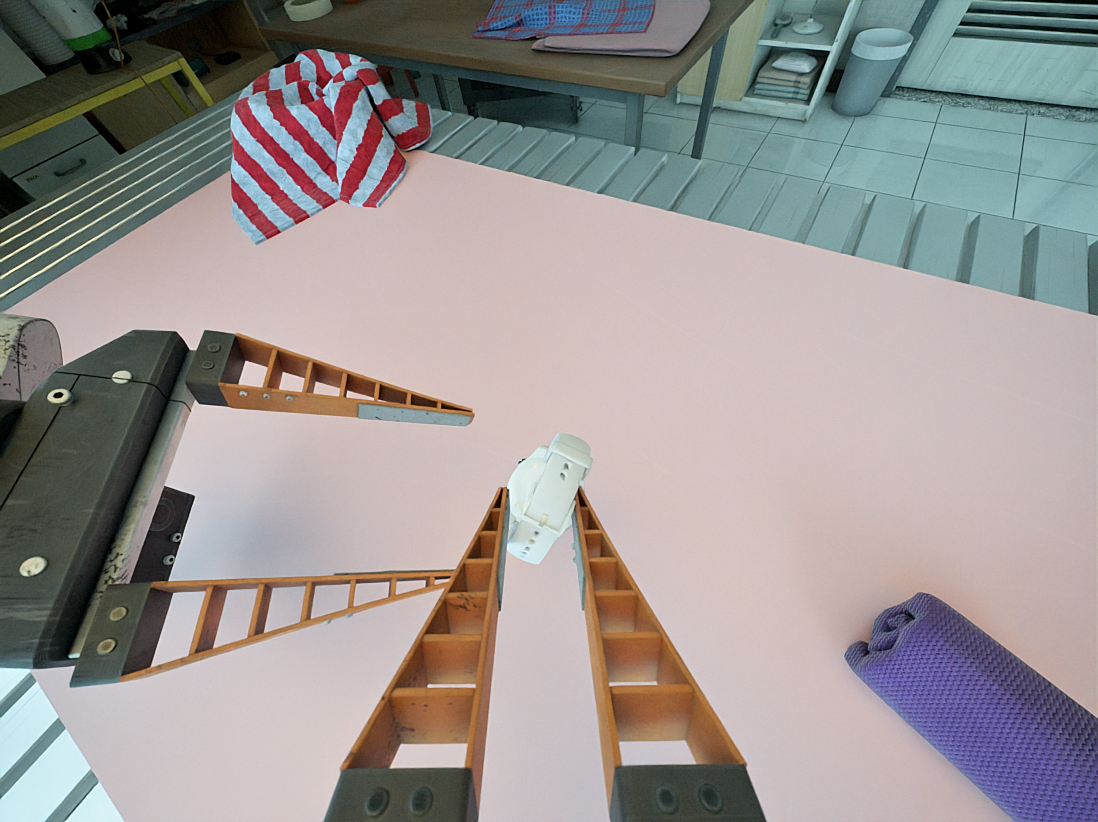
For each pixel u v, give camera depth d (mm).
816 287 374
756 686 227
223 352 186
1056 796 161
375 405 204
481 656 114
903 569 249
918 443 289
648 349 357
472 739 95
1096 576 237
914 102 1869
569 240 447
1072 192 1456
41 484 137
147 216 575
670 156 1849
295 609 274
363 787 87
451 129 615
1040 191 1476
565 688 236
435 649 121
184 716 248
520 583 268
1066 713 171
